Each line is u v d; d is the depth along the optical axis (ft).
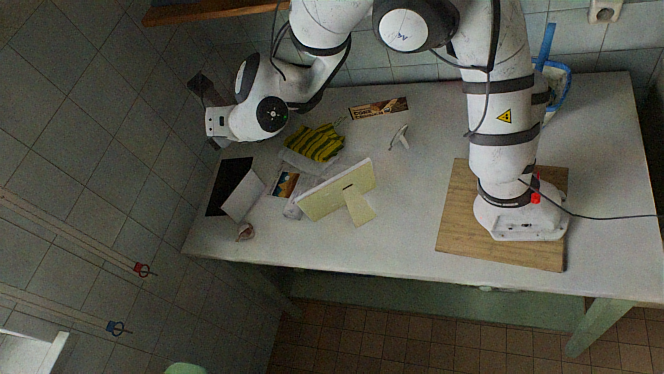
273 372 6.209
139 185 3.880
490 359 5.521
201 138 4.692
